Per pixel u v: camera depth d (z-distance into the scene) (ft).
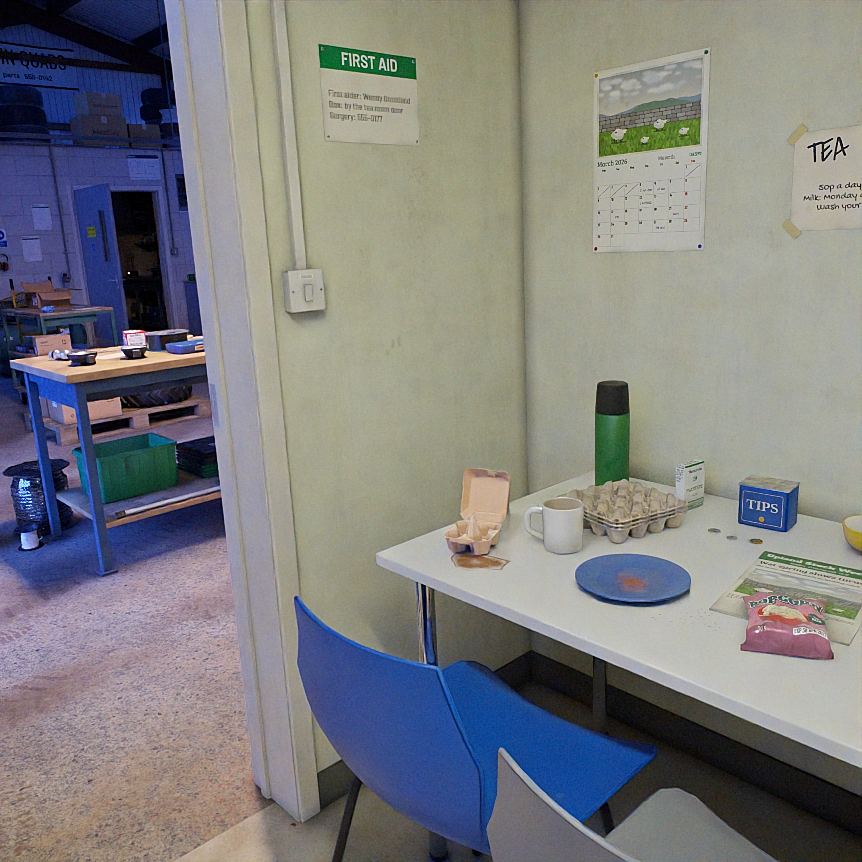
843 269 5.172
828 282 5.256
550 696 7.784
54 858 6.005
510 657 7.814
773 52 5.225
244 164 5.104
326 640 3.848
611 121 6.190
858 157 4.976
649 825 3.929
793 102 5.196
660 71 5.817
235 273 5.314
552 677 7.853
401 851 5.911
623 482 5.981
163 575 11.105
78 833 6.252
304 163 5.443
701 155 5.715
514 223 6.955
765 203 5.455
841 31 4.912
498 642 7.651
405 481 6.514
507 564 5.017
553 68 6.487
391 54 5.805
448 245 6.461
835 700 3.446
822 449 5.499
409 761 3.700
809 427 5.535
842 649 3.848
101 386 10.837
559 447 7.232
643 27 5.851
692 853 3.793
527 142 6.824
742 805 6.211
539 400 7.296
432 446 6.667
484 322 6.878
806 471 5.611
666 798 4.097
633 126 6.062
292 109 5.266
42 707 8.013
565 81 6.428
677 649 3.920
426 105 6.096
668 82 5.789
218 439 5.975
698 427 6.164
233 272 5.331
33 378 11.938
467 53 6.302
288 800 6.317
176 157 34.403
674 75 5.745
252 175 5.153
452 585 4.765
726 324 5.832
